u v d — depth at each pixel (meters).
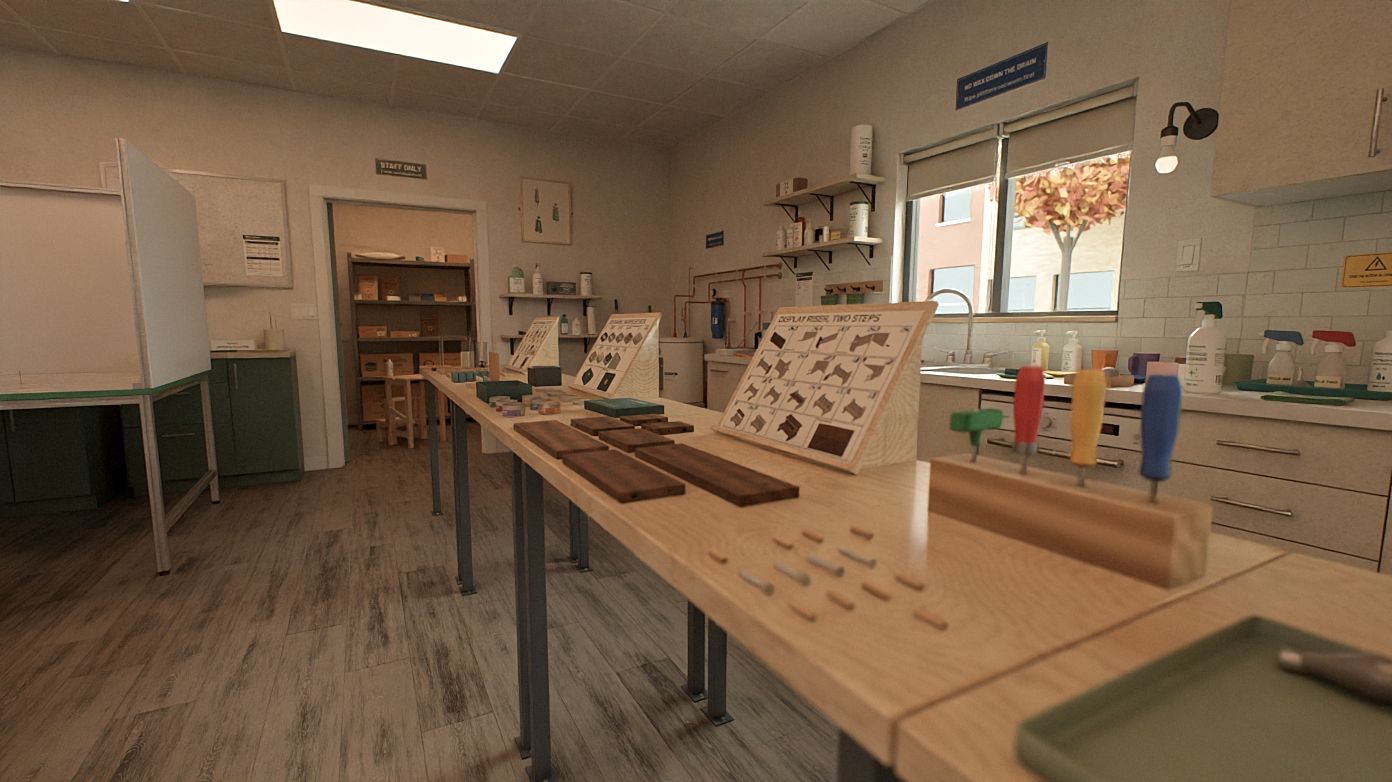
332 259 4.691
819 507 0.816
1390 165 1.551
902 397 1.069
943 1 3.057
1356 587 0.569
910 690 0.407
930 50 3.141
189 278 3.333
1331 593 0.557
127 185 2.487
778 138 4.298
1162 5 2.242
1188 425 1.720
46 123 3.770
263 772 1.508
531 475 1.385
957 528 0.733
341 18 3.281
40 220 3.284
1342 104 1.620
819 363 1.199
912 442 1.093
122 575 2.689
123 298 3.483
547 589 2.557
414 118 4.721
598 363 2.214
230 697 1.811
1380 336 1.802
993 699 0.397
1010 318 2.816
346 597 2.478
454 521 3.440
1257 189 1.783
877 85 3.468
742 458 1.117
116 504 3.749
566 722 1.701
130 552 2.961
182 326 3.125
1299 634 0.446
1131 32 2.336
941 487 0.781
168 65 3.913
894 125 3.377
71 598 2.463
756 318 4.664
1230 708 0.384
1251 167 1.791
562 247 5.377
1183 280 2.225
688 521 0.757
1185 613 0.517
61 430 3.501
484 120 4.949
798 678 0.462
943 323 3.155
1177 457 1.748
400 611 2.358
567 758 1.560
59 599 2.453
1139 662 0.441
